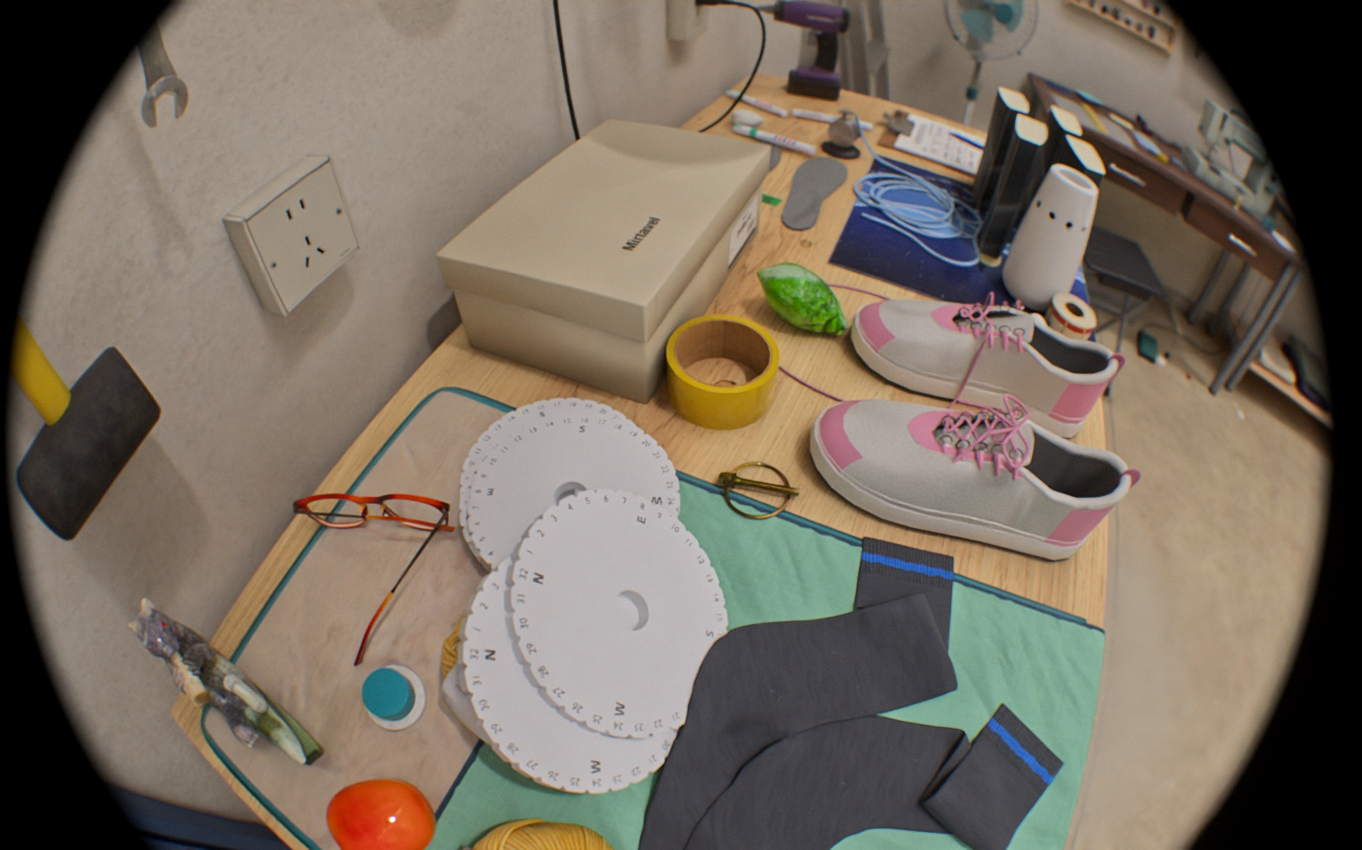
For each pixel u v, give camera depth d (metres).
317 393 0.446
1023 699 0.337
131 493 0.281
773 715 0.338
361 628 0.378
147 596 0.305
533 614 0.297
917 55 1.846
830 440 0.431
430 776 0.316
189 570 0.347
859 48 1.300
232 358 0.347
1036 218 0.522
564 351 0.496
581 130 0.666
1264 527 1.238
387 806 0.257
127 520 0.280
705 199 0.505
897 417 0.418
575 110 0.636
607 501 0.359
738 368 0.531
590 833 0.275
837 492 0.440
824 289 0.528
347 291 0.439
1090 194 0.463
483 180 0.546
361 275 0.448
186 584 0.345
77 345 0.213
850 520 0.435
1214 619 1.081
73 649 0.229
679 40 0.784
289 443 0.430
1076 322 0.521
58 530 0.170
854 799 0.306
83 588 0.242
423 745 0.329
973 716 0.335
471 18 0.418
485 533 0.395
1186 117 1.346
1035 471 0.415
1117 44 1.330
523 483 0.420
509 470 0.427
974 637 0.371
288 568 0.404
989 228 0.628
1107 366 0.425
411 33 0.369
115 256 0.222
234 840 0.354
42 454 0.162
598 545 0.342
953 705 0.341
